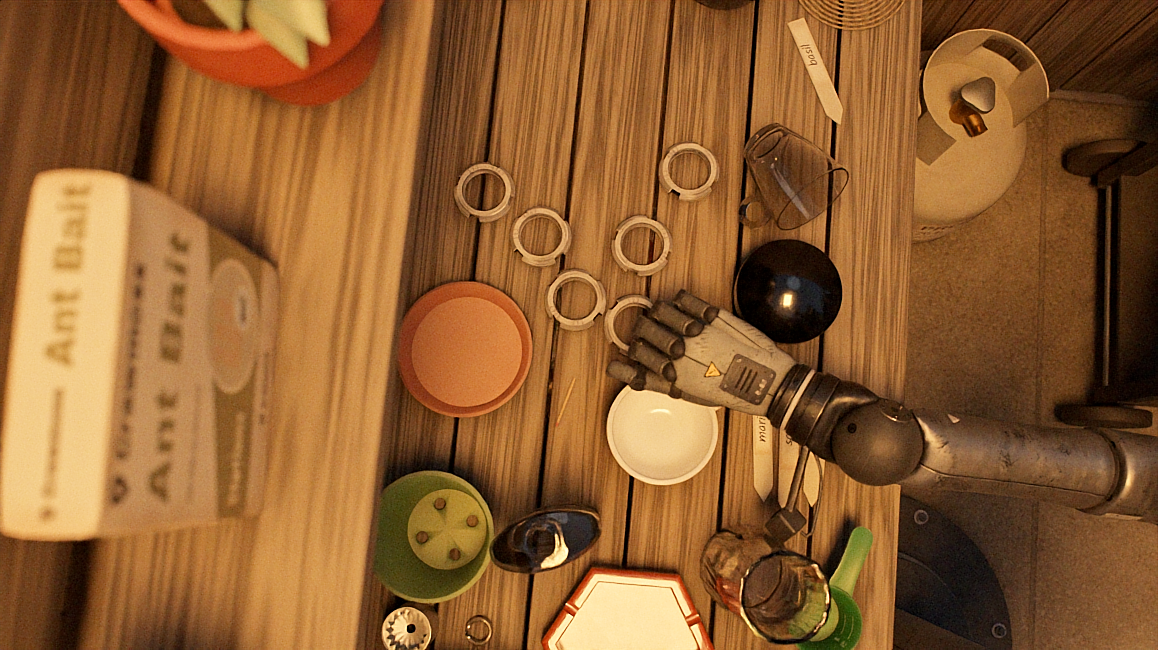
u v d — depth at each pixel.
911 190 0.900
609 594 0.841
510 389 0.855
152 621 0.414
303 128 0.446
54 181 0.293
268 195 0.441
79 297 0.287
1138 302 1.621
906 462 0.721
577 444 0.865
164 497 0.321
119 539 0.419
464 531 0.849
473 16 0.920
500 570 0.849
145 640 0.413
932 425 0.734
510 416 0.867
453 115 0.906
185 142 0.444
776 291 0.823
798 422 0.745
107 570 0.418
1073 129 1.810
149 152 0.485
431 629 0.800
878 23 0.920
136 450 0.300
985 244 1.778
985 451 0.744
